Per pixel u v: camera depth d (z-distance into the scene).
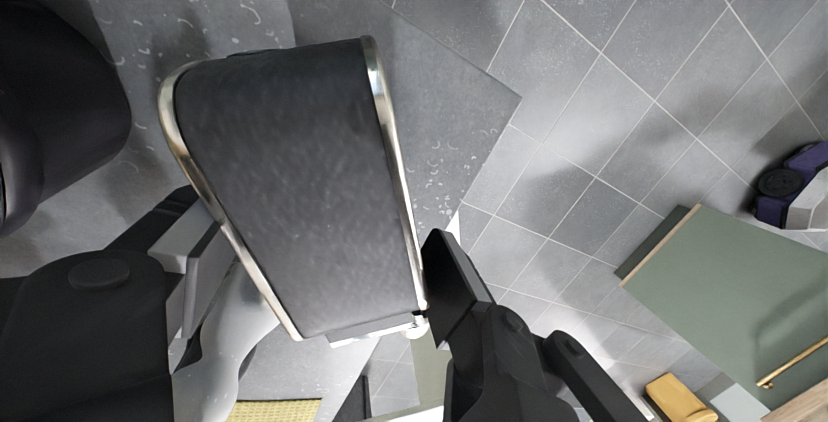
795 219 1.495
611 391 0.062
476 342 0.067
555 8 0.956
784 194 1.483
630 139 1.281
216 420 0.114
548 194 1.344
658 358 2.495
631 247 1.662
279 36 0.137
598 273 1.722
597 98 1.149
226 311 0.158
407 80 0.158
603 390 0.061
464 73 0.162
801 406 0.948
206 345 0.146
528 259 1.539
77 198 0.155
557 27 0.987
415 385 1.938
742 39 1.147
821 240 2.048
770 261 1.163
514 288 1.637
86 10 0.120
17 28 0.094
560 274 1.656
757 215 1.654
